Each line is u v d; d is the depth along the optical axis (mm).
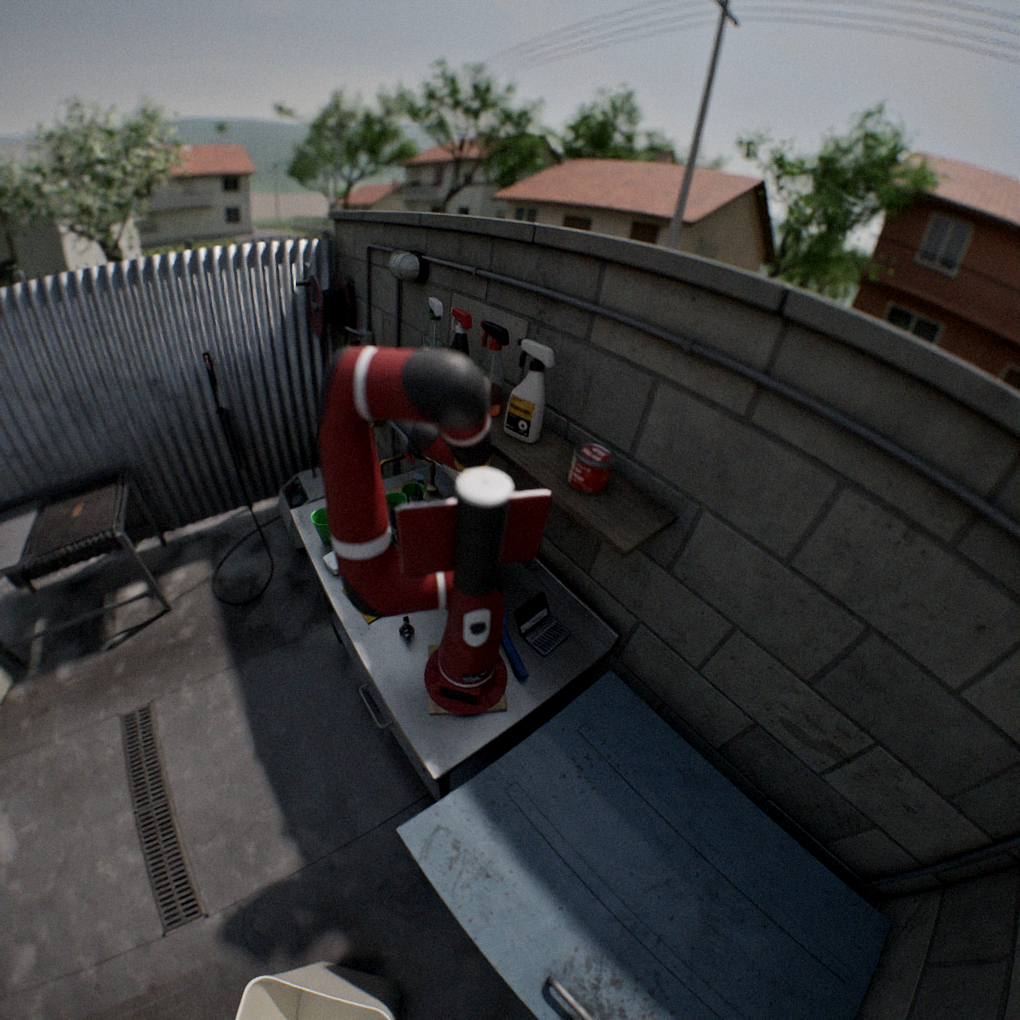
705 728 913
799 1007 336
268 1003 505
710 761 928
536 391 890
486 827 635
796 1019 319
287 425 2308
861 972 361
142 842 875
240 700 1464
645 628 995
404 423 1814
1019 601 342
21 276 940
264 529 2326
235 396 1979
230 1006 562
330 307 1824
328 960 780
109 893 683
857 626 562
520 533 682
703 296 629
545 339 963
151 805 994
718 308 616
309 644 1779
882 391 454
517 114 15460
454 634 754
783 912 493
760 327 572
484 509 545
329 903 936
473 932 474
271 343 1964
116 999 424
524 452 932
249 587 1960
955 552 415
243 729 1367
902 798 509
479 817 649
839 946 416
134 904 696
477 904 515
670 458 796
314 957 776
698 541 797
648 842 631
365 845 1133
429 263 1260
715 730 887
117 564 1826
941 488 417
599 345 845
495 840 616
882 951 404
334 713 1535
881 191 6535
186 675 1473
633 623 1024
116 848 814
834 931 443
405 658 957
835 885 522
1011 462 332
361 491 585
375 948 849
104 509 1406
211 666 1548
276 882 944
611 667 1157
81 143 2455
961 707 419
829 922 460
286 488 2176
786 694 704
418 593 704
